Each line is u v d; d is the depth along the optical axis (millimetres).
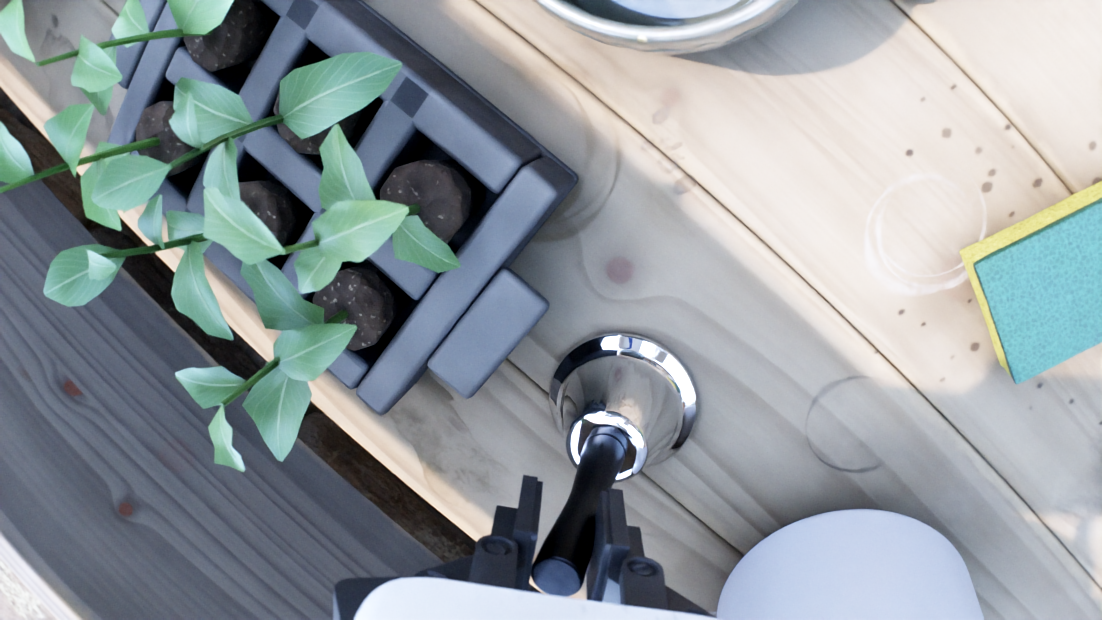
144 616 284
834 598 249
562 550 219
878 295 288
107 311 396
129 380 374
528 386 345
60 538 281
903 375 298
